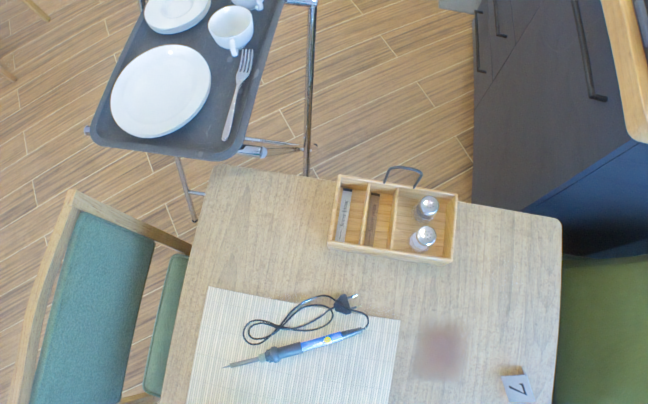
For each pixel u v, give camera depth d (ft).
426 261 2.076
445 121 5.145
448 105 5.219
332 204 2.269
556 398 2.627
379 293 2.114
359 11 5.753
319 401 1.931
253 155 2.213
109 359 2.338
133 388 4.192
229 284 2.140
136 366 4.273
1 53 5.836
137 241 2.595
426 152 5.013
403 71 5.394
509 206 3.276
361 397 1.932
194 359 2.003
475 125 4.658
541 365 1.960
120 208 4.875
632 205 2.435
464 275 2.132
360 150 5.037
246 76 2.290
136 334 4.390
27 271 4.631
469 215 2.236
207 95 2.223
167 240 2.998
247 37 2.278
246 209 2.268
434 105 5.220
